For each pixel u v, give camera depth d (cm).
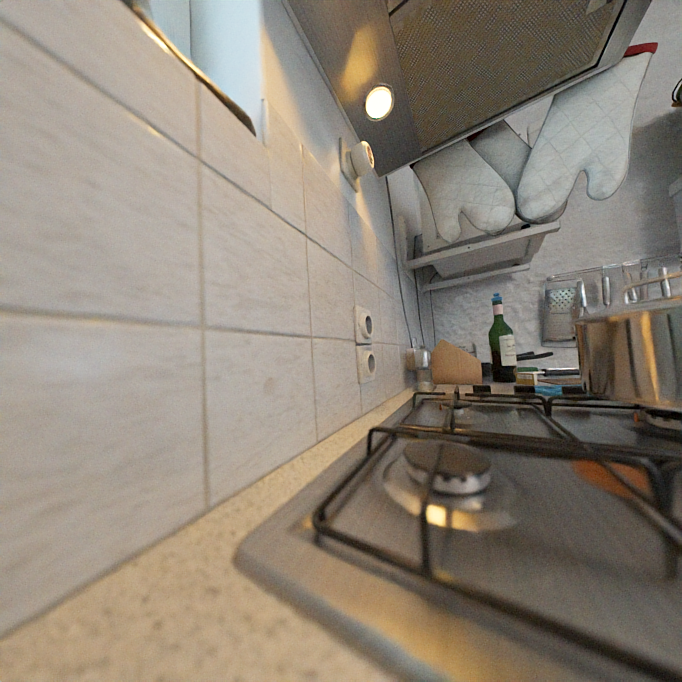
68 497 12.0
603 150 44.6
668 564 11.4
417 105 49.3
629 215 90.3
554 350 101.0
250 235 24.0
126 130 15.5
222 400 19.9
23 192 11.6
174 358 16.9
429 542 10.9
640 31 89.9
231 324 21.2
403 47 39.9
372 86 44.9
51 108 12.6
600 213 94.7
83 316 13.1
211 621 10.3
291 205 30.5
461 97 48.3
